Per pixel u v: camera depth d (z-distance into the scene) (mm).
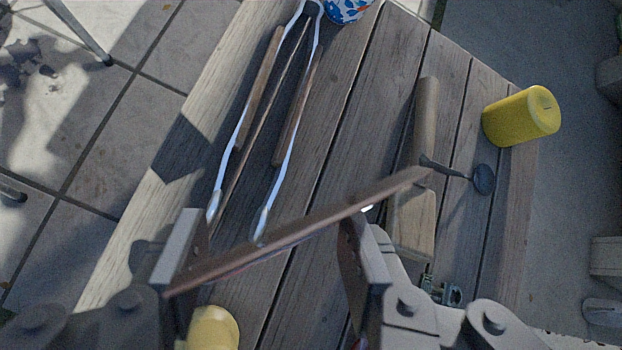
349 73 414
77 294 765
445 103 459
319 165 373
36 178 789
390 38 450
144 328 63
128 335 61
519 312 1209
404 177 72
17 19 845
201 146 332
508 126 435
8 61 818
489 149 471
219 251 317
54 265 761
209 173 329
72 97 856
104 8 934
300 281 336
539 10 1715
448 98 463
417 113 408
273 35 363
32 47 843
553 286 1302
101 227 815
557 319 1273
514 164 481
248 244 65
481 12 1520
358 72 429
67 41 880
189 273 62
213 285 309
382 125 413
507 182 468
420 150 377
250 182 342
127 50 931
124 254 288
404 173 73
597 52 1856
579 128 1603
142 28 960
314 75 396
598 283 1412
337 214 67
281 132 354
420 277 385
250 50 374
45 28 869
